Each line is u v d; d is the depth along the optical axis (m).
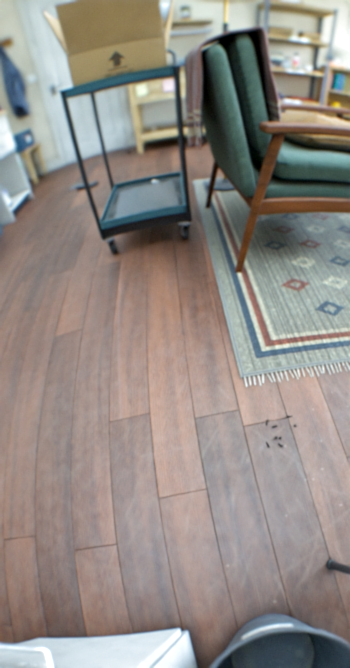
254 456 0.769
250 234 0.928
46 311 0.966
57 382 0.827
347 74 1.734
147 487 0.715
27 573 0.584
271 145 0.639
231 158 0.724
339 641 0.354
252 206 0.833
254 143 0.683
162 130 1.893
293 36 1.288
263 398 0.844
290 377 0.881
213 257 1.119
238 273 1.076
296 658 0.565
